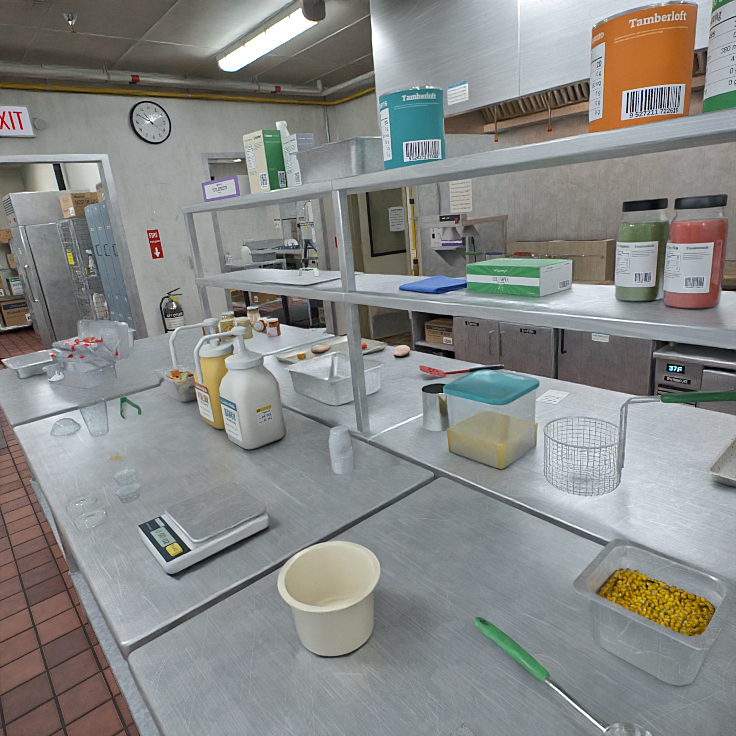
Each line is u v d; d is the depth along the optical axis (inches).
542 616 32.52
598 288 45.29
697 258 33.68
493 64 105.88
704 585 29.37
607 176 141.30
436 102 48.63
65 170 261.05
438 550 39.63
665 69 32.39
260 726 27.25
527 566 37.00
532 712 26.58
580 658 29.36
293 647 32.04
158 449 62.81
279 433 61.31
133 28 131.80
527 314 39.74
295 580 33.51
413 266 203.25
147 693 29.86
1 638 83.95
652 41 32.03
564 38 94.00
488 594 34.75
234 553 41.68
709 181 123.75
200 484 53.32
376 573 31.67
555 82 97.27
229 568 39.94
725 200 33.12
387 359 90.54
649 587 30.82
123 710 69.18
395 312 252.00
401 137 49.01
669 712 25.90
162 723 27.96
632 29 32.27
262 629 33.68
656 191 133.04
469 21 107.48
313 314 278.86
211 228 193.31
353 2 129.08
